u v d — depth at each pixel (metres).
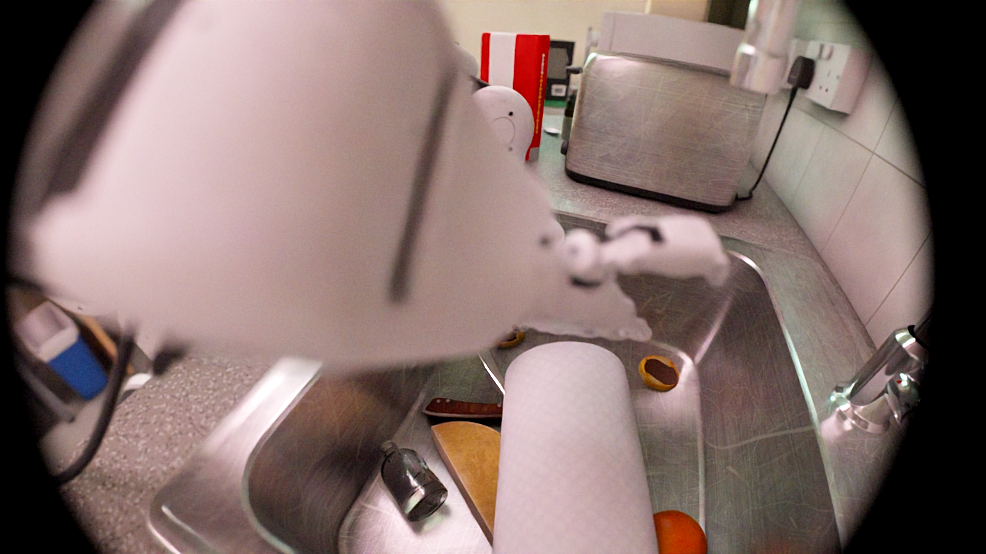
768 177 0.626
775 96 0.631
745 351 0.370
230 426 0.223
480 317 0.105
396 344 0.083
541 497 0.235
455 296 0.092
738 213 0.508
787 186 0.544
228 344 0.051
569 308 0.151
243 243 0.051
